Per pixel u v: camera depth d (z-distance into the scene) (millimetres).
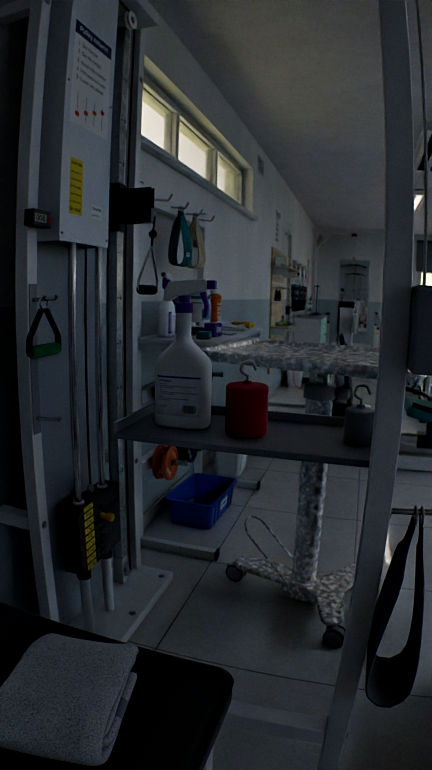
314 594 1608
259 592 1773
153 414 990
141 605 1614
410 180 607
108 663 619
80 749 476
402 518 2384
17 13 1041
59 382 1376
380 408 668
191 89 2455
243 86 2839
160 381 886
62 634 737
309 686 1267
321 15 1926
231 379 3679
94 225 1313
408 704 1158
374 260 9428
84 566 1354
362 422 781
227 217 3288
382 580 1824
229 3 1875
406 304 636
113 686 575
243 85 2823
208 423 895
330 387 1536
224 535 2239
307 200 6550
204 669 674
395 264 632
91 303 1511
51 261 1290
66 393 1414
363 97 2867
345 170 4796
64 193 1160
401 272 631
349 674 743
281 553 2071
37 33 1025
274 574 1726
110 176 1511
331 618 1450
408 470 3088
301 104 3092
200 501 2530
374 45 2157
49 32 1088
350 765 970
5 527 1326
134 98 1566
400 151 605
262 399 835
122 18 1411
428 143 3463
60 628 752
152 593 1691
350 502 2607
